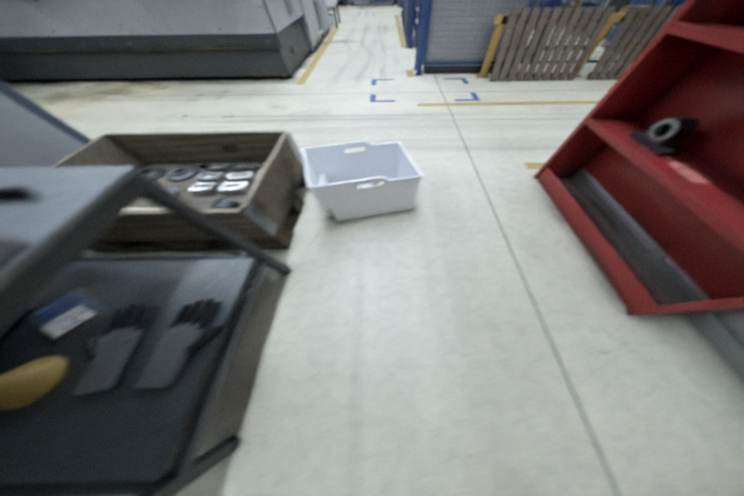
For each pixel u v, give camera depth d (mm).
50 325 553
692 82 727
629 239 939
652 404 611
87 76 2208
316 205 1115
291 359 686
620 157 959
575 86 2102
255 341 719
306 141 1507
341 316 768
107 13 1766
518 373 658
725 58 655
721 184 634
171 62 2108
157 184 388
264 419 597
